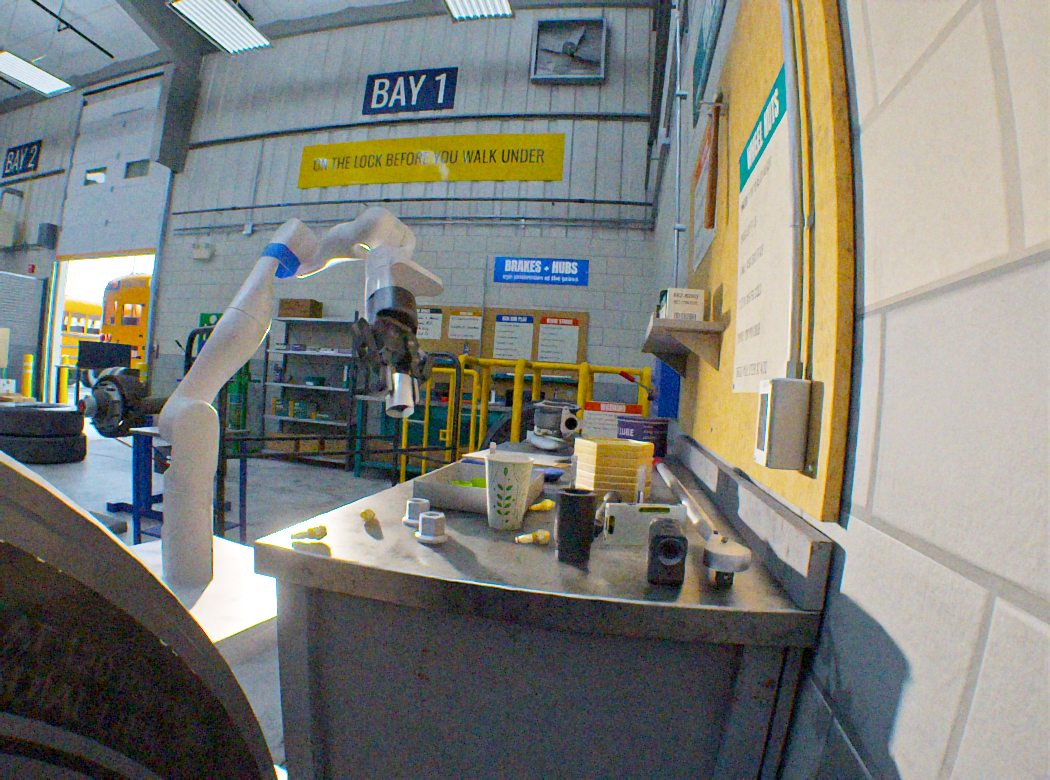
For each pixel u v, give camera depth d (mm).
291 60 6987
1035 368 257
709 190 1255
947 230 360
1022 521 258
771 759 570
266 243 6972
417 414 6563
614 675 625
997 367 296
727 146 1254
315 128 6862
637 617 579
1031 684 224
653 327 1289
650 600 582
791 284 645
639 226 6188
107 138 7489
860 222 533
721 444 1193
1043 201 247
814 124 610
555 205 6344
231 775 334
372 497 997
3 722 170
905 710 349
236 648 729
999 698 247
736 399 1067
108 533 271
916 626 360
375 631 674
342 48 6836
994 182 295
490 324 6435
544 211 6387
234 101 7122
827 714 490
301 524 764
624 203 6090
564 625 592
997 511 283
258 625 772
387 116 6702
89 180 7658
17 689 180
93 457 5159
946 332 361
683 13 2323
